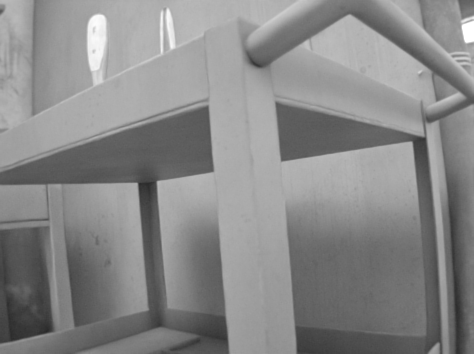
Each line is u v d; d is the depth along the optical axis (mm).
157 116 318
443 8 605
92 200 1260
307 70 327
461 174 592
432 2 614
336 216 754
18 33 1523
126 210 1149
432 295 558
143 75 329
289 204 818
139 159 529
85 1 1308
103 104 365
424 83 651
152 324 910
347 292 738
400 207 679
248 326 258
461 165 592
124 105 345
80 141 391
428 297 562
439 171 638
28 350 694
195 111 297
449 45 601
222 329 801
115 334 833
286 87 301
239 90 263
